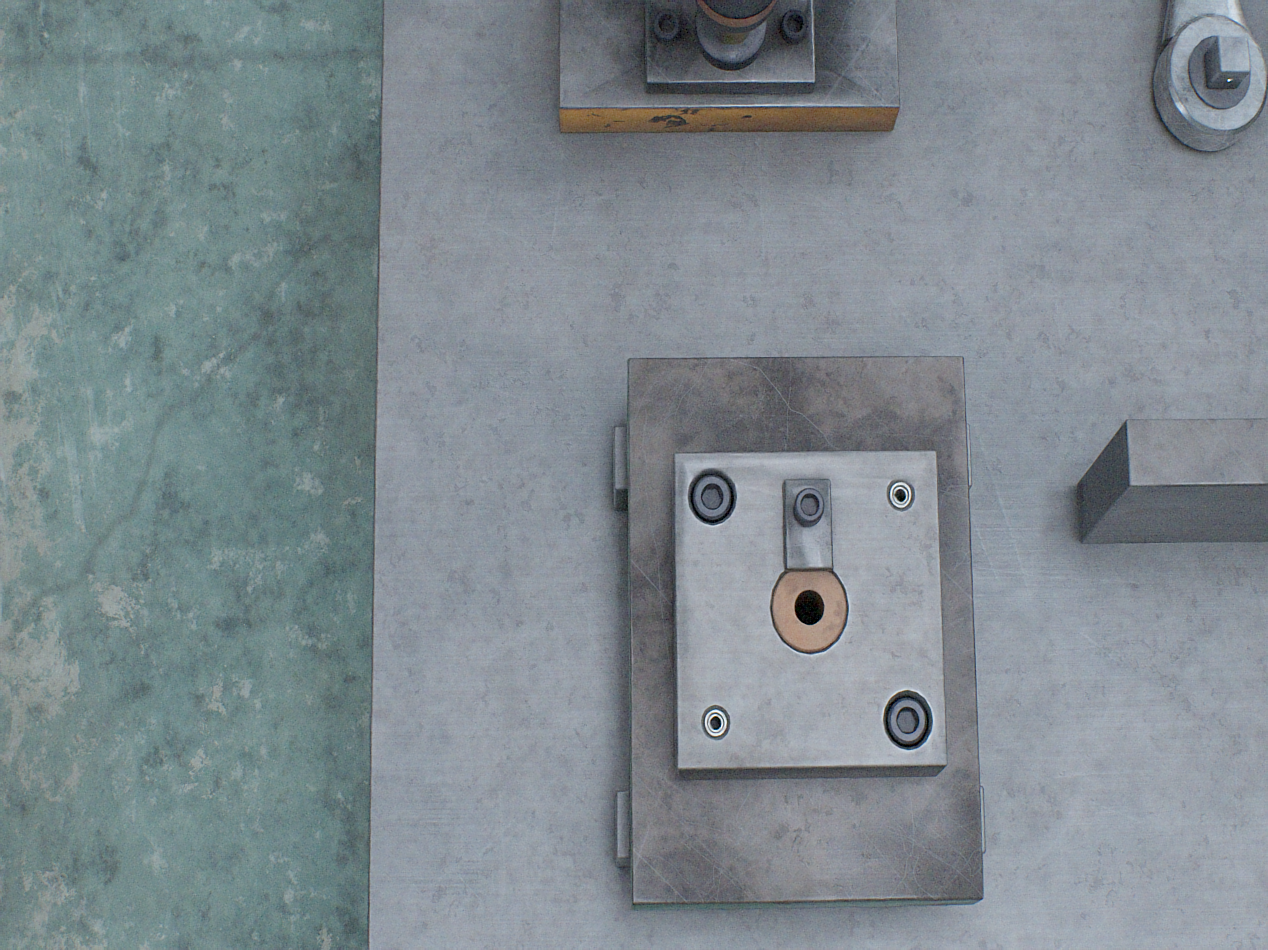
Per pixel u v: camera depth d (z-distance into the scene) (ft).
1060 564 2.647
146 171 5.507
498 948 2.547
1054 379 2.694
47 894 5.139
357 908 5.141
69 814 5.178
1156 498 2.447
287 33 5.587
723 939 2.552
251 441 5.368
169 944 5.119
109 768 5.201
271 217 5.486
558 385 2.686
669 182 2.740
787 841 2.406
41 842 5.163
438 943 2.547
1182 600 2.639
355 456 5.363
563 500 2.656
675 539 2.390
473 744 2.595
